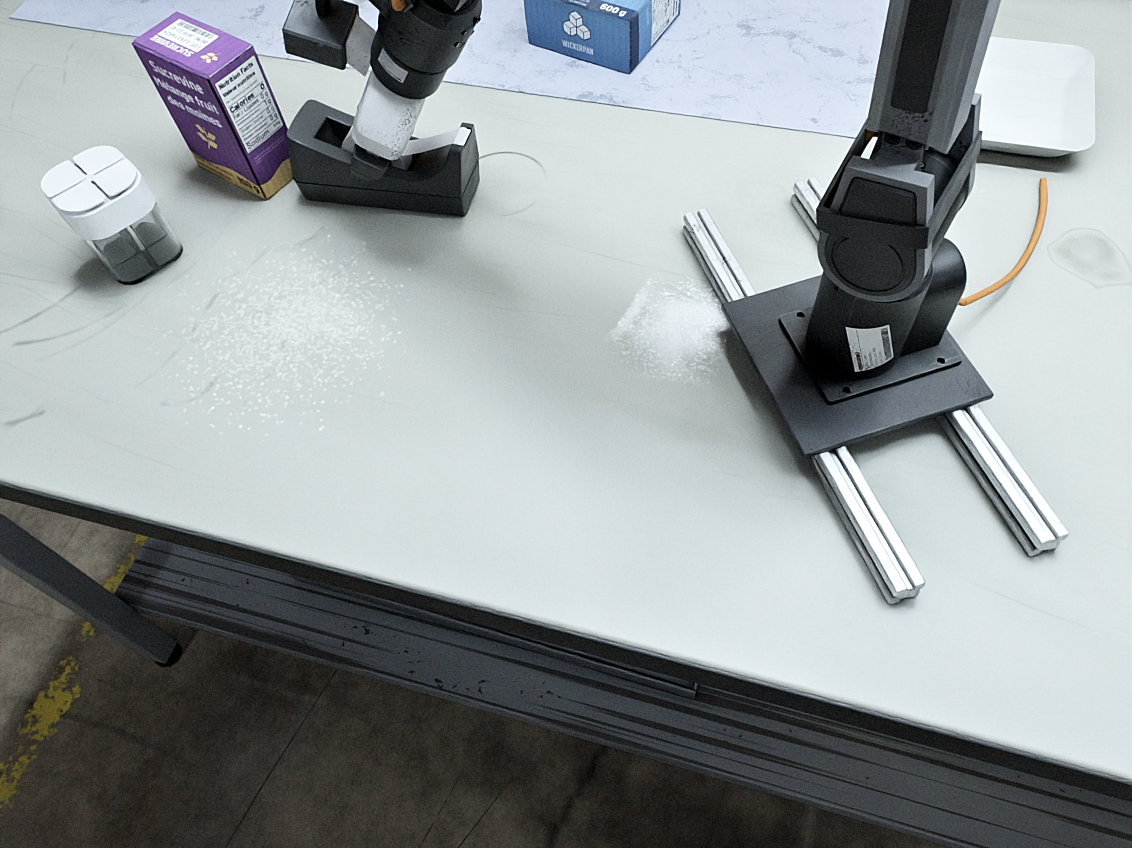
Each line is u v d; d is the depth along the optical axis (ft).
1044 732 1.607
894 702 1.650
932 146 1.422
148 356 2.212
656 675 3.852
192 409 2.115
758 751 3.710
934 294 1.790
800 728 3.750
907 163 1.450
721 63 2.702
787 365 1.974
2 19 3.060
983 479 1.862
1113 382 2.003
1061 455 1.910
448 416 2.060
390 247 2.369
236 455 2.036
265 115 2.352
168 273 2.364
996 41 2.567
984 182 2.367
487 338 2.180
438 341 2.184
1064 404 1.979
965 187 1.631
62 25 3.016
